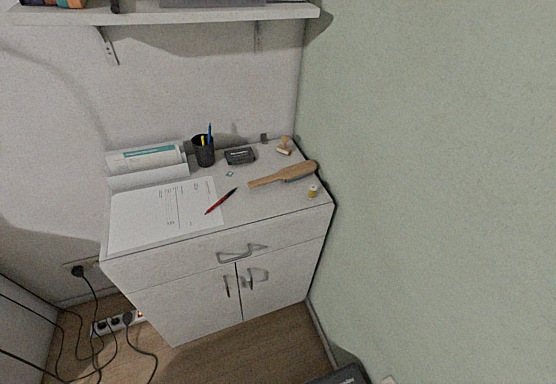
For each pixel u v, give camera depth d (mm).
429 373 599
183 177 863
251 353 1211
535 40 309
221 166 909
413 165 511
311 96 850
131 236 694
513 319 398
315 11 594
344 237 842
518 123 338
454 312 494
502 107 350
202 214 757
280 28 772
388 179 588
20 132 728
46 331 1197
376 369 828
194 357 1190
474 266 436
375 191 641
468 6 365
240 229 732
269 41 786
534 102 320
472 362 483
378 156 603
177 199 793
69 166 837
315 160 924
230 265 840
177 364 1169
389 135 555
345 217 808
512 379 422
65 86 689
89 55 661
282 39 795
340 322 1020
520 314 387
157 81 755
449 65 404
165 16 506
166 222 731
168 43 700
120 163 789
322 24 703
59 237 1016
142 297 791
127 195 794
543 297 356
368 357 862
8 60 621
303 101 913
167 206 772
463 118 400
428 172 481
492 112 362
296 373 1165
